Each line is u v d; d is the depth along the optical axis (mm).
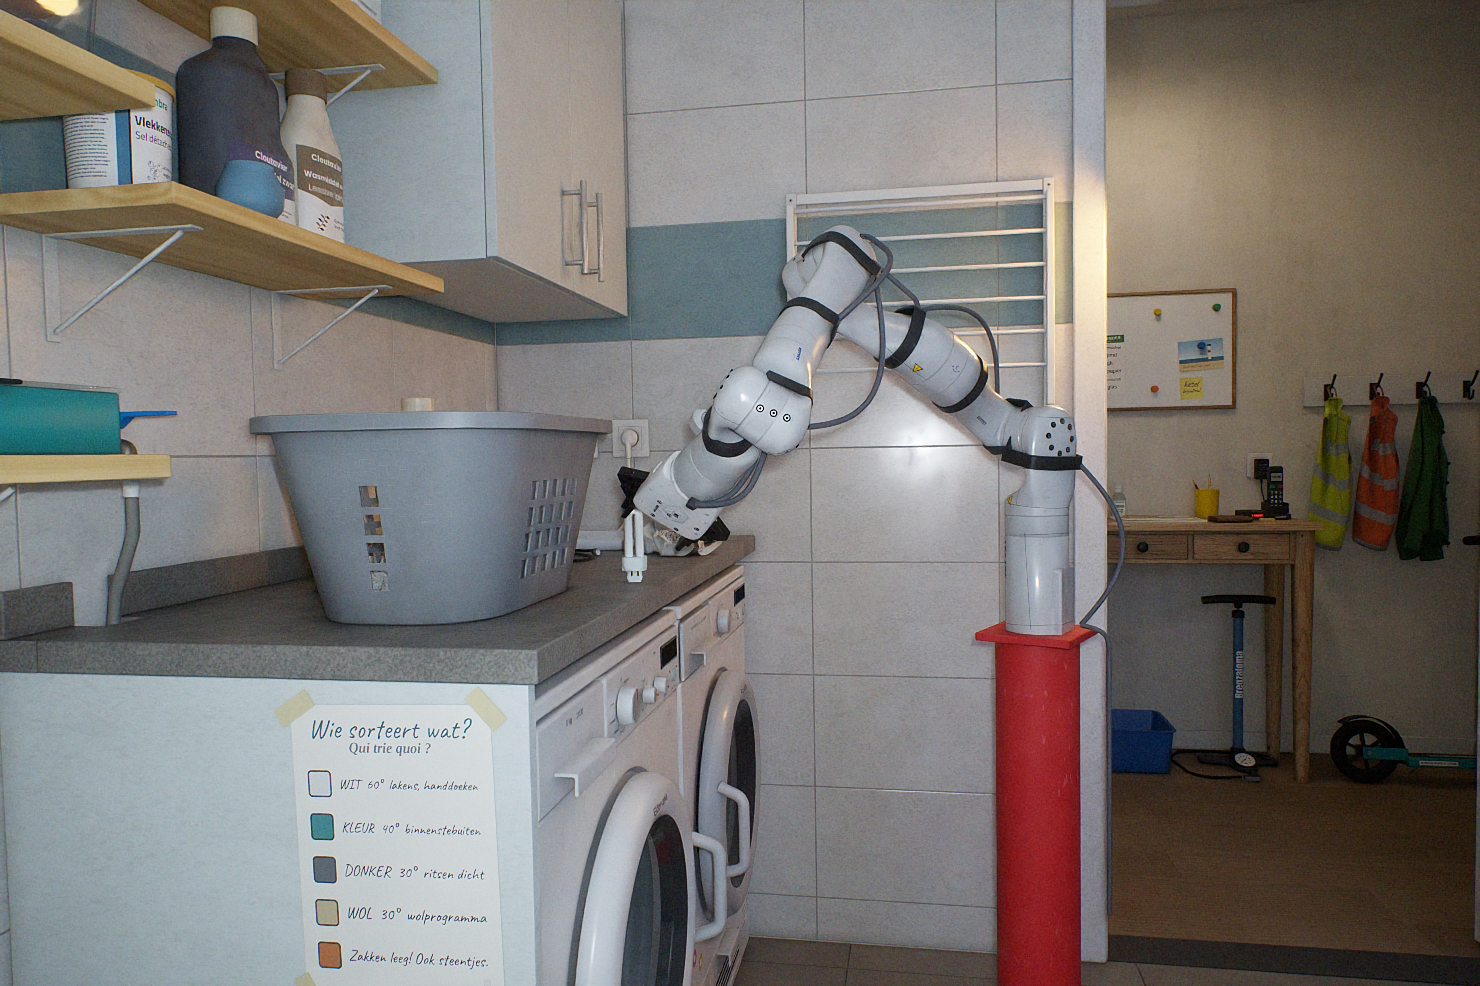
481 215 1543
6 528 1061
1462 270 3377
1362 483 3391
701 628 1733
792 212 2136
